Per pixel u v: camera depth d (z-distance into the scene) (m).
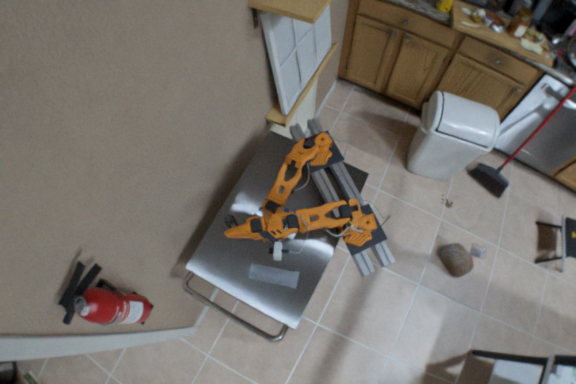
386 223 1.900
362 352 1.594
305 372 1.563
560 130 1.514
